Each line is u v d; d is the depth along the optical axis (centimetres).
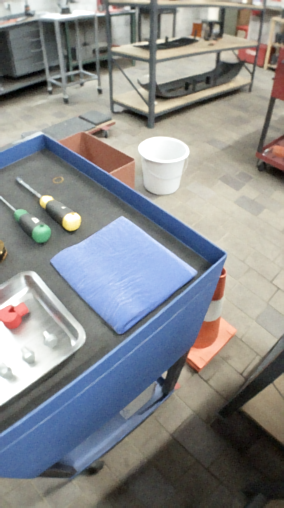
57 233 52.0
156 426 100.9
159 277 44.5
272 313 131.1
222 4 212.0
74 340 38.4
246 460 90.2
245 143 236.2
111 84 255.2
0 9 278.2
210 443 95.6
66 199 58.2
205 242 45.7
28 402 33.1
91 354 37.4
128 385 47.9
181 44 236.6
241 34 560.9
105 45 404.6
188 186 195.0
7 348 37.6
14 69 290.2
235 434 97.0
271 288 140.3
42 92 328.6
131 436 98.6
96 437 87.4
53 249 49.6
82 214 55.2
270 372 64.7
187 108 283.8
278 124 265.6
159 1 180.9
